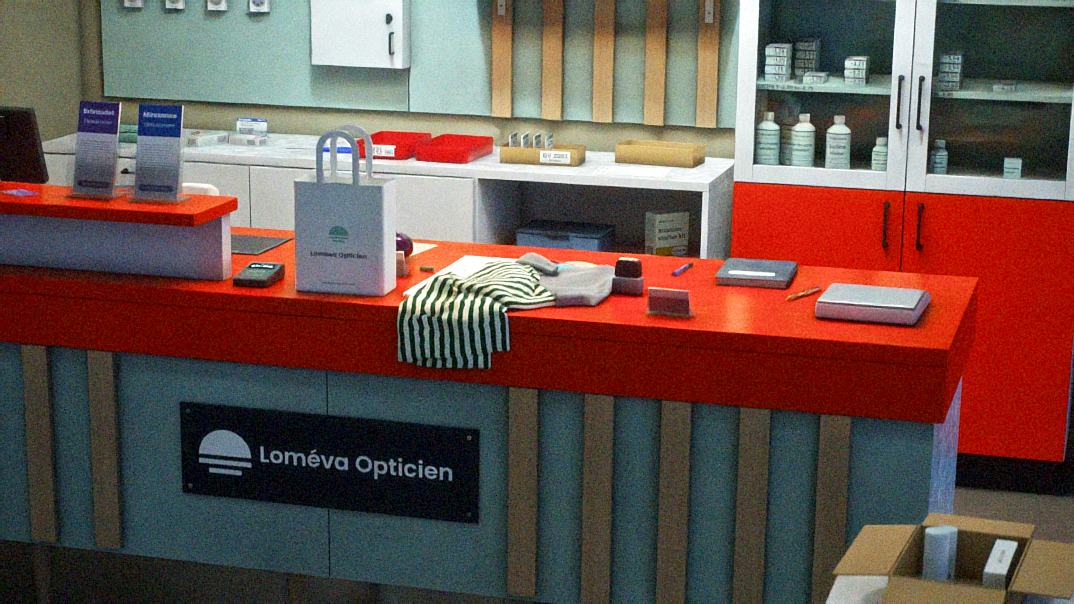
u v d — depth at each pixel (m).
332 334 4.354
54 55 6.638
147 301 4.459
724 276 4.528
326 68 6.548
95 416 4.567
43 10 6.548
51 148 6.397
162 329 4.465
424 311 4.262
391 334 4.316
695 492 4.235
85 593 5.045
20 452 4.668
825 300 4.209
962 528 3.157
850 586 3.136
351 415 4.413
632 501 4.279
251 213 6.240
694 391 4.160
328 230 4.374
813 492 4.164
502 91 6.378
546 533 4.352
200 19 6.628
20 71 6.445
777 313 4.270
